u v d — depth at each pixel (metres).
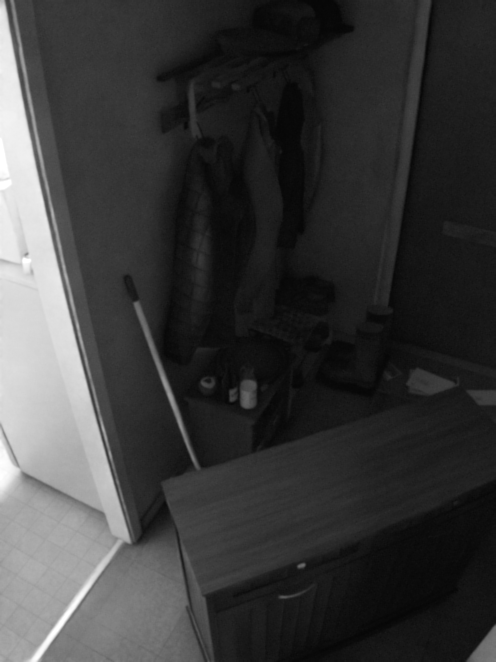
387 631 2.029
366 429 1.649
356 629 1.898
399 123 2.464
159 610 2.116
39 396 2.053
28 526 2.403
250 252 2.150
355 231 2.878
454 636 1.995
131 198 1.688
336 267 3.058
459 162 2.565
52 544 2.337
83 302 1.598
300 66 2.492
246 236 2.032
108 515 2.266
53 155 1.319
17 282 1.692
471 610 2.072
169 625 2.068
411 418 1.678
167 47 1.617
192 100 1.576
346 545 1.424
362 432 1.641
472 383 3.062
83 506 2.491
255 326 2.807
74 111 1.353
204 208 1.731
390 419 1.677
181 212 1.844
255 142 2.068
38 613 2.091
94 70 1.369
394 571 1.693
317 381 3.100
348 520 1.414
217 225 1.763
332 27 2.114
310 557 1.344
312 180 2.703
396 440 1.614
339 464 1.553
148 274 1.901
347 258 2.994
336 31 2.090
